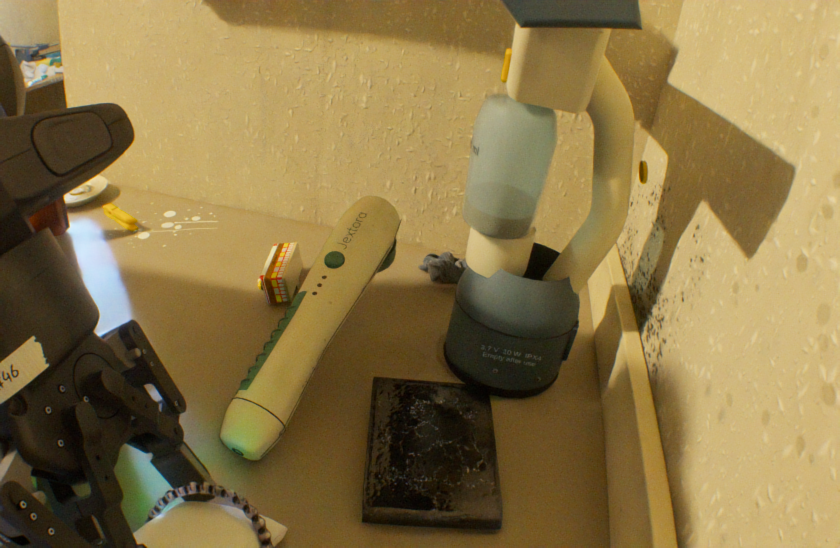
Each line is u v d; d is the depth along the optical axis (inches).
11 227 5.91
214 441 13.06
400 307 19.37
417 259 22.51
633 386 13.37
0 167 5.80
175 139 23.86
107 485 7.06
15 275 6.11
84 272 18.68
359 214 16.70
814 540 5.31
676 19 16.37
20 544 5.59
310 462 12.98
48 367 6.39
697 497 9.18
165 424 9.59
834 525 5.01
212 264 20.32
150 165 24.98
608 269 19.08
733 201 10.62
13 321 6.01
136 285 18.45
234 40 20.66
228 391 14.69
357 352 16.94
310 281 15.15
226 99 22.19
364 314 18.74
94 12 21.12
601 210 13.42
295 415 14.29
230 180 24.35
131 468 11.80
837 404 5.74
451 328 16.27
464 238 23.13
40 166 6.36
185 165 24.50
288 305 18.65
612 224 13.45
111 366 8.74
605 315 18.09
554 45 10.34
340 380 15.74
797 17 8.06
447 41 18.93
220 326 17.14
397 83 20.23
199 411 13.85
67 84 23.55
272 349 13.56
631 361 14.28
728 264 10.39
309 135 22.26
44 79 64.84
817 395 6.27
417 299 19.94
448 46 19.02
